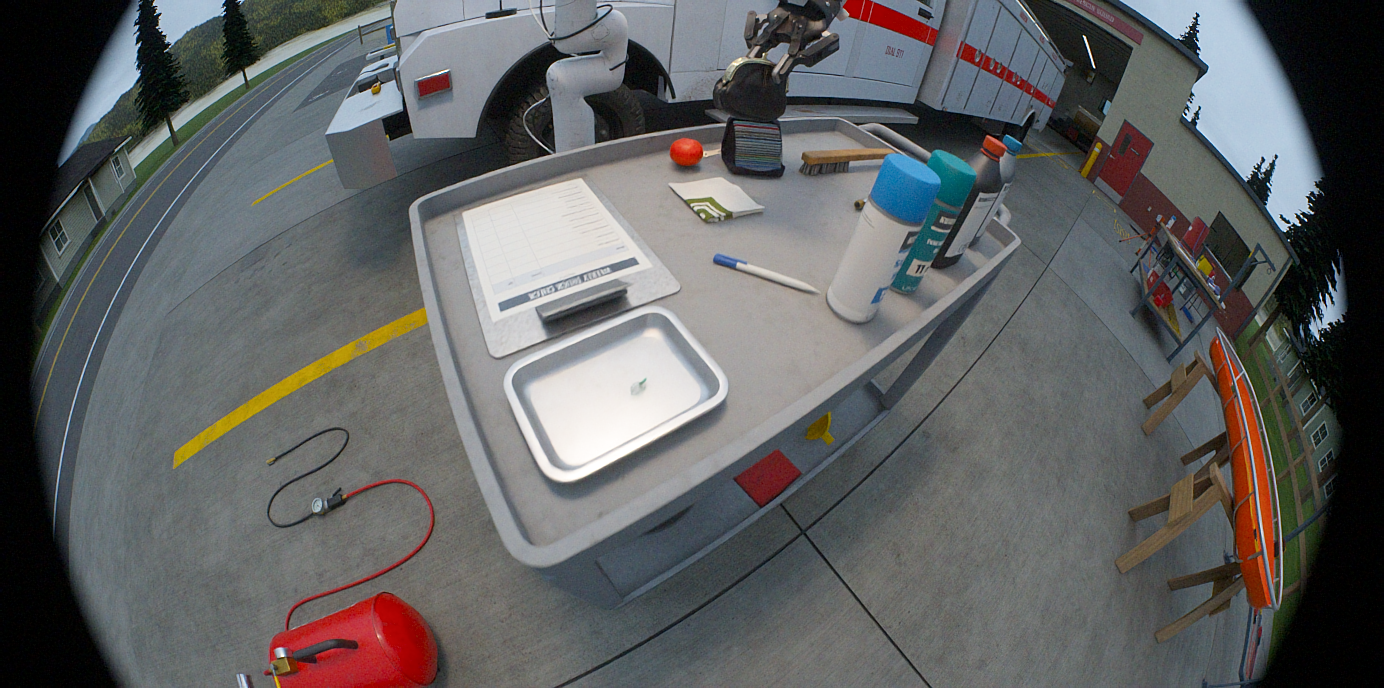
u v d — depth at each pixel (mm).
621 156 658
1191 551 874
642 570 843
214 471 812
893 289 517
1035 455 1286
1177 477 1209
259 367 1144
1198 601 653
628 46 1604
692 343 391
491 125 2673
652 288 464
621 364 393
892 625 903
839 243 573
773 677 816
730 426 368
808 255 543
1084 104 10910
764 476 1014
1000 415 1401
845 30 1890
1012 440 1327
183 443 807
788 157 754
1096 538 1032
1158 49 2630
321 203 1950
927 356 939
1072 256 2643
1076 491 1179
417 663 582
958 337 1661
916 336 440
